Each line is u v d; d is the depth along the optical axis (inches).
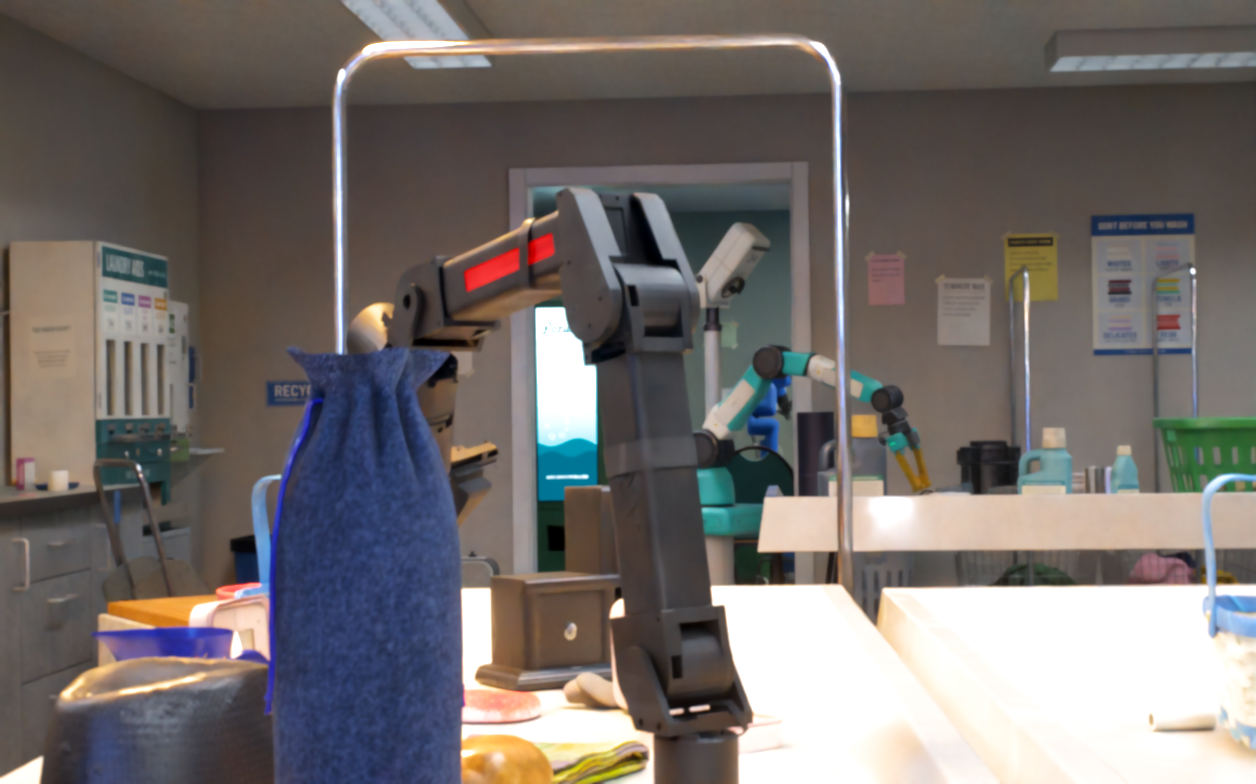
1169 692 76.70
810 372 217.45
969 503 193.57
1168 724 67.44
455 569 41.16
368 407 40.10
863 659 65.66
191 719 49.76
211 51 270.83
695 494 53.74
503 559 317.22
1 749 192.51
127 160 288.05
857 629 73.01
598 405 472.92
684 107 315.68
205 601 141.53
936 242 311.98
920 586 311.49
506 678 79.72
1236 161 308.18
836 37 266.71
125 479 248.33
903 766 49.75
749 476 383.00
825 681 72.27
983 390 311.05
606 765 59.84
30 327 240.79
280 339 320.82
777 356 219.10
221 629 62.37
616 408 53.79
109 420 242.91
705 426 224.27
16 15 244.72
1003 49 277.47
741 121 314.87
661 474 53.09
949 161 311.97
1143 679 80.38
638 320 53.32
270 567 39.92
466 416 318.04
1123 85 309.81
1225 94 308.45
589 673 75.09
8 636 194.62
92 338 240.12
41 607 203.24
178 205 311.76
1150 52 262.62
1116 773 44.12
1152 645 86.47
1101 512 192.33
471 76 293.98
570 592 81.04
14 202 245.85
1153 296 306.81
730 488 224.81
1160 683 79.17
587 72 291.85
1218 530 191.09
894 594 86.25
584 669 80.60
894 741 52.69
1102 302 309.49
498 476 317.47
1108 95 309.99
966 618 87.40
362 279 319.79
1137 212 309.37
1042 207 310.64
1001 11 250.50
